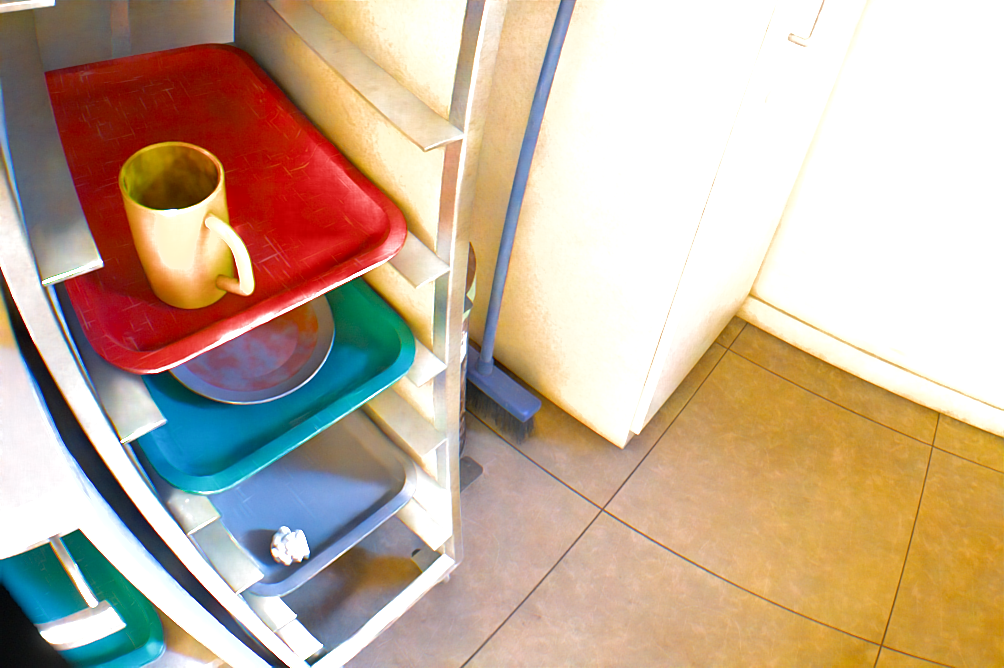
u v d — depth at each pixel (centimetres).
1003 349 136.7
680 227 91.6
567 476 92.3
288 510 37.6
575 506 86.5
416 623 50.3
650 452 105.6
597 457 99.5
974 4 132.1
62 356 11.4
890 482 115.3
